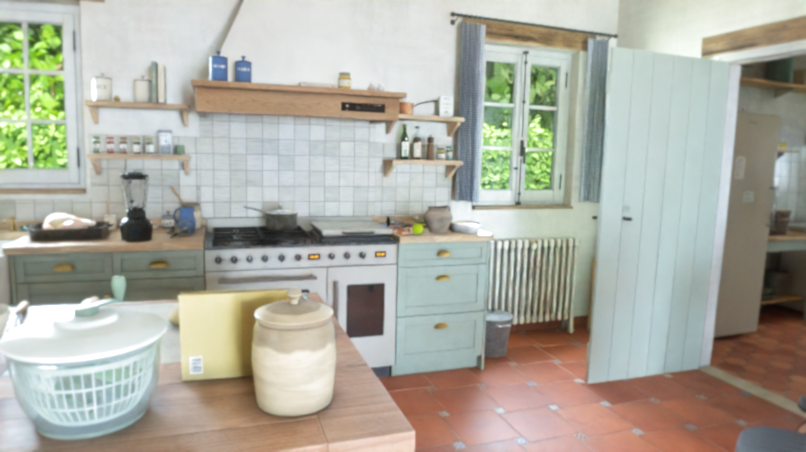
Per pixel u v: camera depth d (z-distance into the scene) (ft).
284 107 9.699
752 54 10.152
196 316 3.380
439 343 10.938
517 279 13.174
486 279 11.067
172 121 10.597
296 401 2.983
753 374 11.270
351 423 2.960
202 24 10.531
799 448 5.529
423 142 12.411
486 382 10.700
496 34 12.634
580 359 12.045
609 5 13.577
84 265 8.587
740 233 13.115
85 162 10.179
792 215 16.950
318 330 3.013
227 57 9.597
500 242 12.864
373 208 12.192
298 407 2.994
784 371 11.439
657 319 10.942
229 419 2.956
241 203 11.222
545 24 13.041
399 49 11.925
